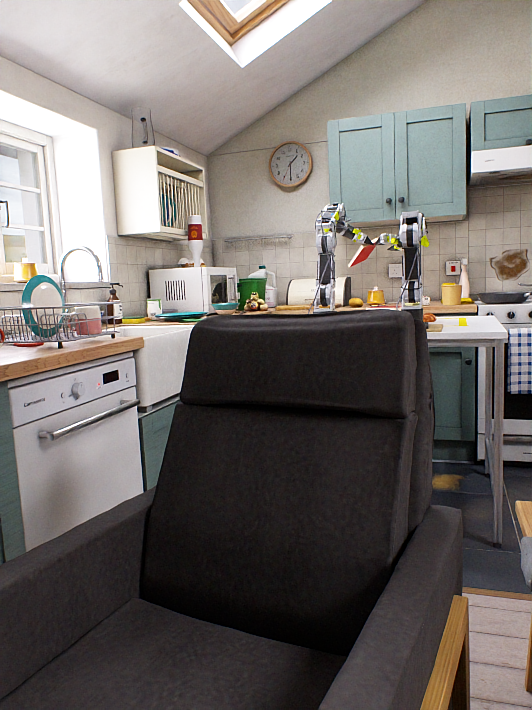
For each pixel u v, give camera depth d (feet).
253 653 3.073
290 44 10.235
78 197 9.242
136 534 3.749
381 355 3.428
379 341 3.452
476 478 9.693
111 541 3.534
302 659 3.010
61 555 3.180
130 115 9.837
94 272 9.343
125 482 6.219
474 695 4.676
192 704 2.692
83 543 3.333
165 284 10.235
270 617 3.318
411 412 3.489
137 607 3.587
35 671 3.006
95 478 5.689
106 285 9.133
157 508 3.806
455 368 10.147
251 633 3.432
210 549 3.547
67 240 9.421
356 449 3.367
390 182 10.893
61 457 5.188
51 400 5.040
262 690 2.773
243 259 13.121
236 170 12.906
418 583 2.724
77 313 5.727
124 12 7.399
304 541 3.282
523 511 4.798
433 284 11.885
